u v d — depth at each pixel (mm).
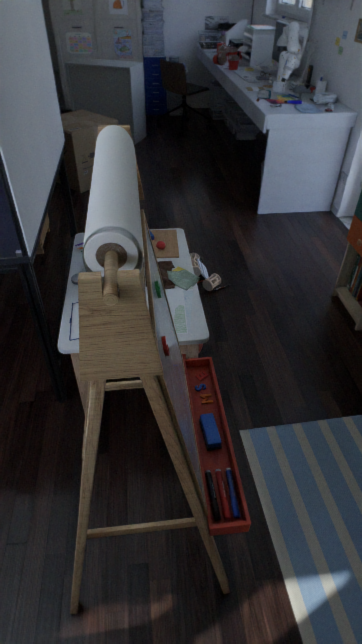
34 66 1669
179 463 784
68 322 1560
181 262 1885
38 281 2654
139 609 1305
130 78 4275
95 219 550
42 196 1642
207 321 2371
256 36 4150
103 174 659
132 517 1523
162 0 4831
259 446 1752
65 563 1404
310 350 2200
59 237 3087
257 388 1997
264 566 1403
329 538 1471
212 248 2988
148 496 1584
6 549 1436
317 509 1550
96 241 531
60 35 4849
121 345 547
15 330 2296
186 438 872
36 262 2824
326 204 3430
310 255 2929
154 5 4841
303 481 1634
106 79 4375
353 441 1775
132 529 1042
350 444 1763
